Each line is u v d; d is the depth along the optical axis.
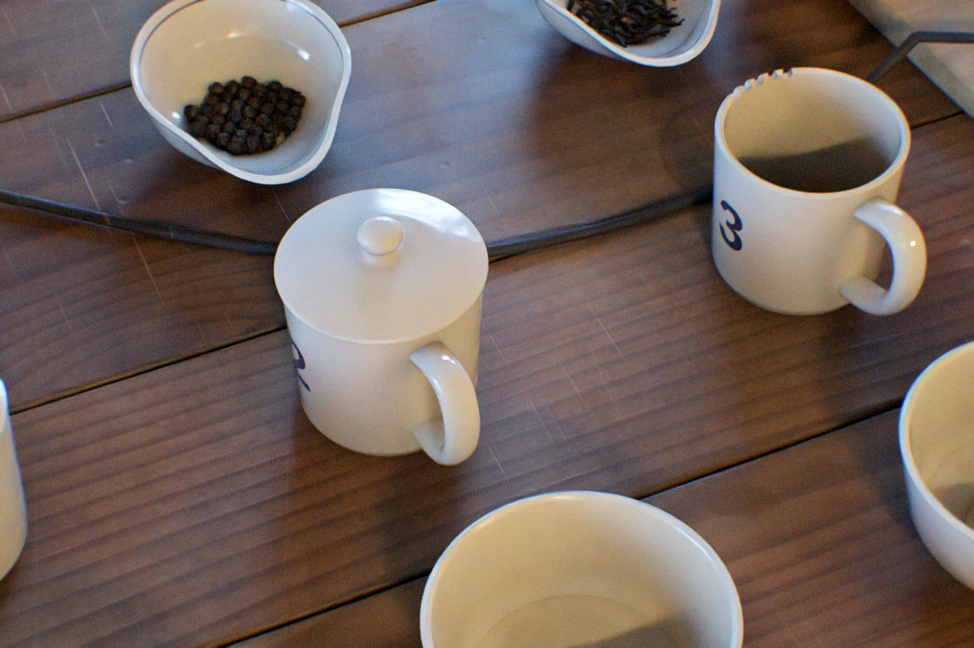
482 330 0.812
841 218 0.775
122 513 0.756
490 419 0.784
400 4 0.939
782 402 0.788
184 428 0.782
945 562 0.707
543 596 0.710
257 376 0.798
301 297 0.731
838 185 0.841
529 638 0.707
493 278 0.830
